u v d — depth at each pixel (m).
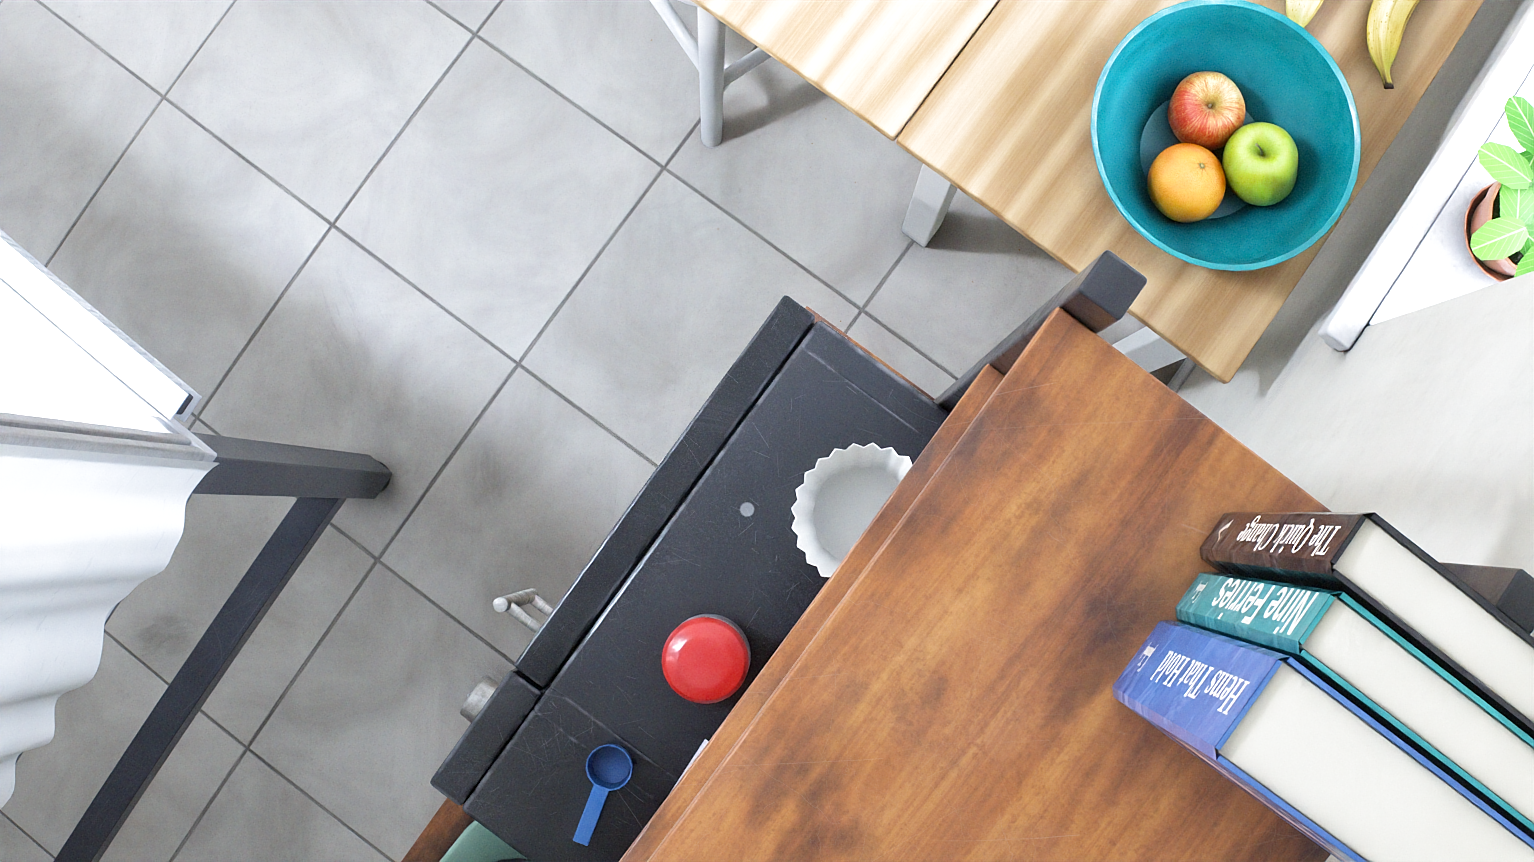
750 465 1.403
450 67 2.576
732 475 1.403
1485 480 1.023
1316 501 0.742
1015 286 2.562
